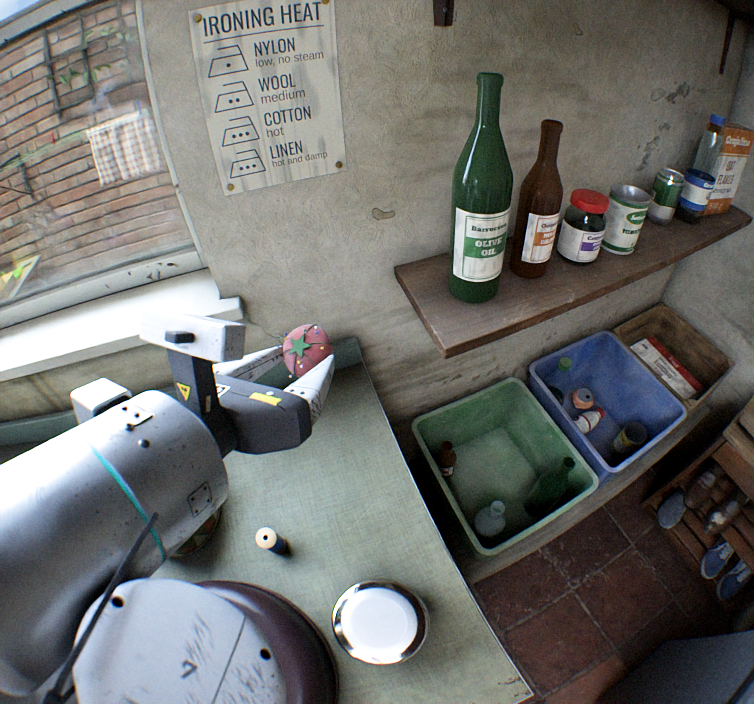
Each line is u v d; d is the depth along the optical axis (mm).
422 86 426
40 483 77
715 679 282
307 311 539
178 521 136
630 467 890
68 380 381
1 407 310
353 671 232
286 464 455
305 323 549
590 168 644
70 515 80
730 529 735
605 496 825
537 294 513
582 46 486
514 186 586
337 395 564
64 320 385
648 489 1148
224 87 322
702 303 1039
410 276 542
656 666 505
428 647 265
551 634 743
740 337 913
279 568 330
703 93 683
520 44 445
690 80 638
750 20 540
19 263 1227
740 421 724
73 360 348
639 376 906
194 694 52
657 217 694
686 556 864
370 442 497
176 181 425
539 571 938
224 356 199
